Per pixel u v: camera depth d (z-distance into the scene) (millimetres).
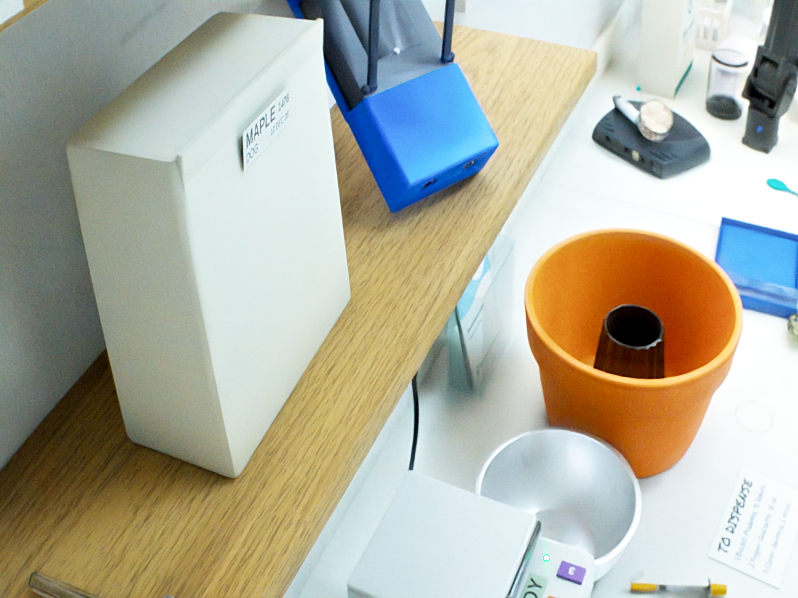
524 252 1332
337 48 669
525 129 775
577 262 1099
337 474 515
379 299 620
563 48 889
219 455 502
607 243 1103
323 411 548
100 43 527
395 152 657
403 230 675
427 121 675
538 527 979
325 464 519
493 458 964
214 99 446
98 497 503
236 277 473
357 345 588
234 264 469
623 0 1811
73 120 522
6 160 477
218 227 448
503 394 1132
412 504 832
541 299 1060
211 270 449
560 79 841
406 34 694
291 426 540
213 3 624
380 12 690
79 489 507
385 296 622
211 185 436
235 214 461
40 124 496
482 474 946
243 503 500
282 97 477
